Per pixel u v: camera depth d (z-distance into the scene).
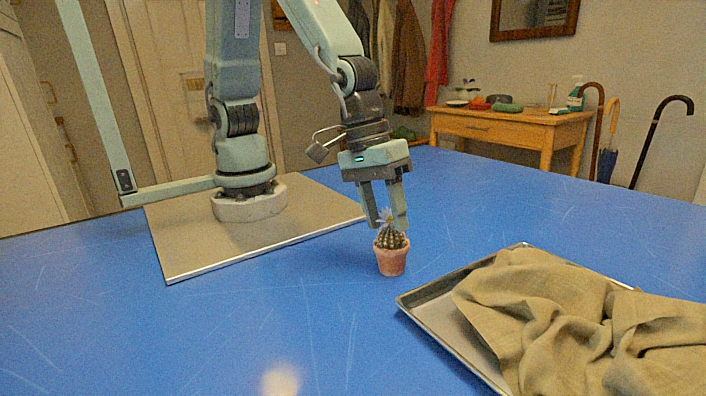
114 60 2.221
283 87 2.856
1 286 0.609
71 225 0.841
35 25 1.984
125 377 0.413
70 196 1.551
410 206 0.841
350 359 0.421
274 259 0.646
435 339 0.413
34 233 0.809
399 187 0.512
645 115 1.548
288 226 0.744
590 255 0.603
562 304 0.424
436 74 2.323
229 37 0.641
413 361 0.413
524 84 1.965
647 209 0.759
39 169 1.264
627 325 0.337
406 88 2.515
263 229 0.737
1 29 1.252
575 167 1.792
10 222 1.264
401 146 0.490
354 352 0.431
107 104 0.649
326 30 0.477
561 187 0.905
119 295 0.566
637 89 1.548
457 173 1.055
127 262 0.663
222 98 0.700
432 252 0.640
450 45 2.311
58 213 1.332
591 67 1.673
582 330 0.376
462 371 0.397
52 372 0.426
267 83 2.760
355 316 0.491
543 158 1.634
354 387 0.385
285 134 2.984
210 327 0.485
